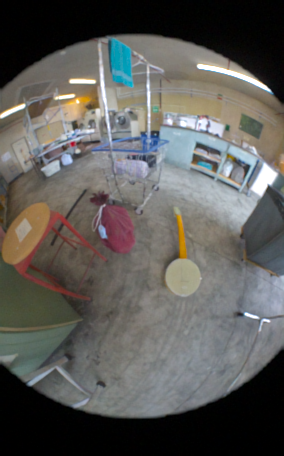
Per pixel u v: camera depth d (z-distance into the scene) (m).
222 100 1.426
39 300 0.376
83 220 1.162
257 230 0.564
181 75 1.199
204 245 0.908
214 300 0.596
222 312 0.517
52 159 2.831
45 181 2.106
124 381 0.244
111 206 0.700
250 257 0.588
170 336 0.485
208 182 1.637
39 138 3.487
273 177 0.763
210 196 1.372
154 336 0.498
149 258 0.873
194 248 0.899
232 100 1.152
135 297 0.688
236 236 0.930
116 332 0.524
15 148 2.567
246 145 2.139
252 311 0.416
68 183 1.791
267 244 0.405
